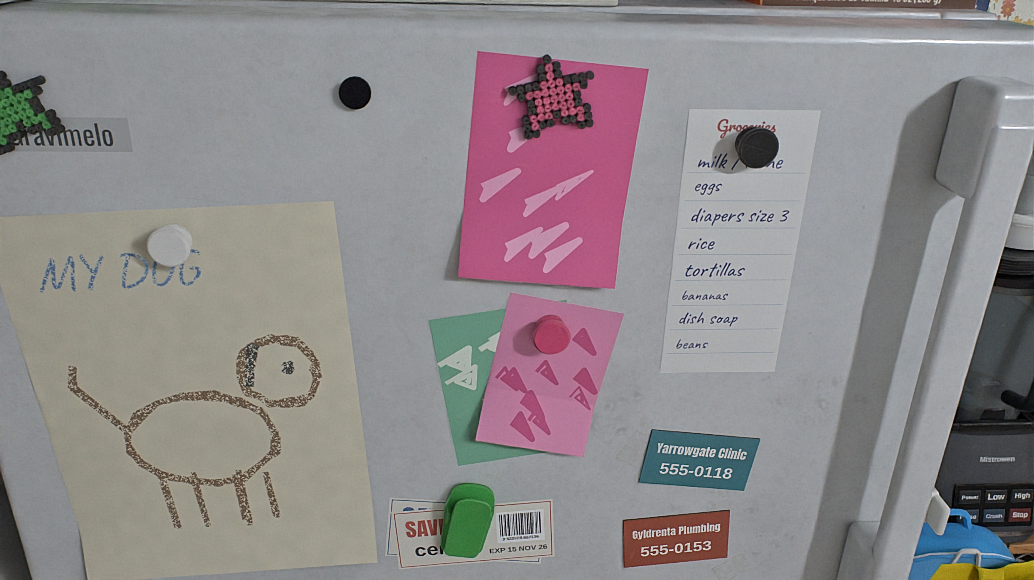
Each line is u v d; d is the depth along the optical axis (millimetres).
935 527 722
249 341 590
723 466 665
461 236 563
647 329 609
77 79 507
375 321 591
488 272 568
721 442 654
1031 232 1097
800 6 619
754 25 530
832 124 553
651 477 664
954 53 539
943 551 1141
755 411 646
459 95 528
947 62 541
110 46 501
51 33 495
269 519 656
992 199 530
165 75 510
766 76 536
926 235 592
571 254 572
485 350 606
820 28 531
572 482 663
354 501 655
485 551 685
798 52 531
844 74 539
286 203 549
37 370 588
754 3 630
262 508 652
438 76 522
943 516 712
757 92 540
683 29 524
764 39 527
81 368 589
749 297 603
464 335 600
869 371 638
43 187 534
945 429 605
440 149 541
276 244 560
